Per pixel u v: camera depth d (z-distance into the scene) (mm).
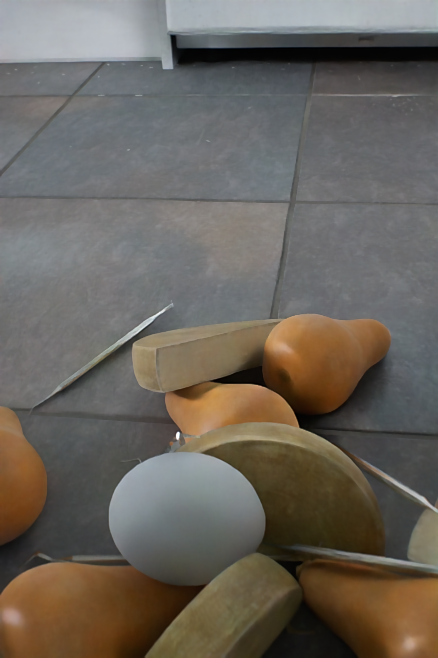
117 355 595
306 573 390
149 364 476
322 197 811
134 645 349
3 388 568
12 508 417
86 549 441
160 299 659
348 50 1271
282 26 1114
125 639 344
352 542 406
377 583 360
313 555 384
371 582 362
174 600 370
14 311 655
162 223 778
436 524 368
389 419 520
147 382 483
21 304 664
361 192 817
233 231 756
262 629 337
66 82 1198
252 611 324
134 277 692
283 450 398
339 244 724
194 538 342
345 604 362
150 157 926
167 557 343
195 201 818
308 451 398
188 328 569
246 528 356
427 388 544
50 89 1172
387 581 359
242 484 366
